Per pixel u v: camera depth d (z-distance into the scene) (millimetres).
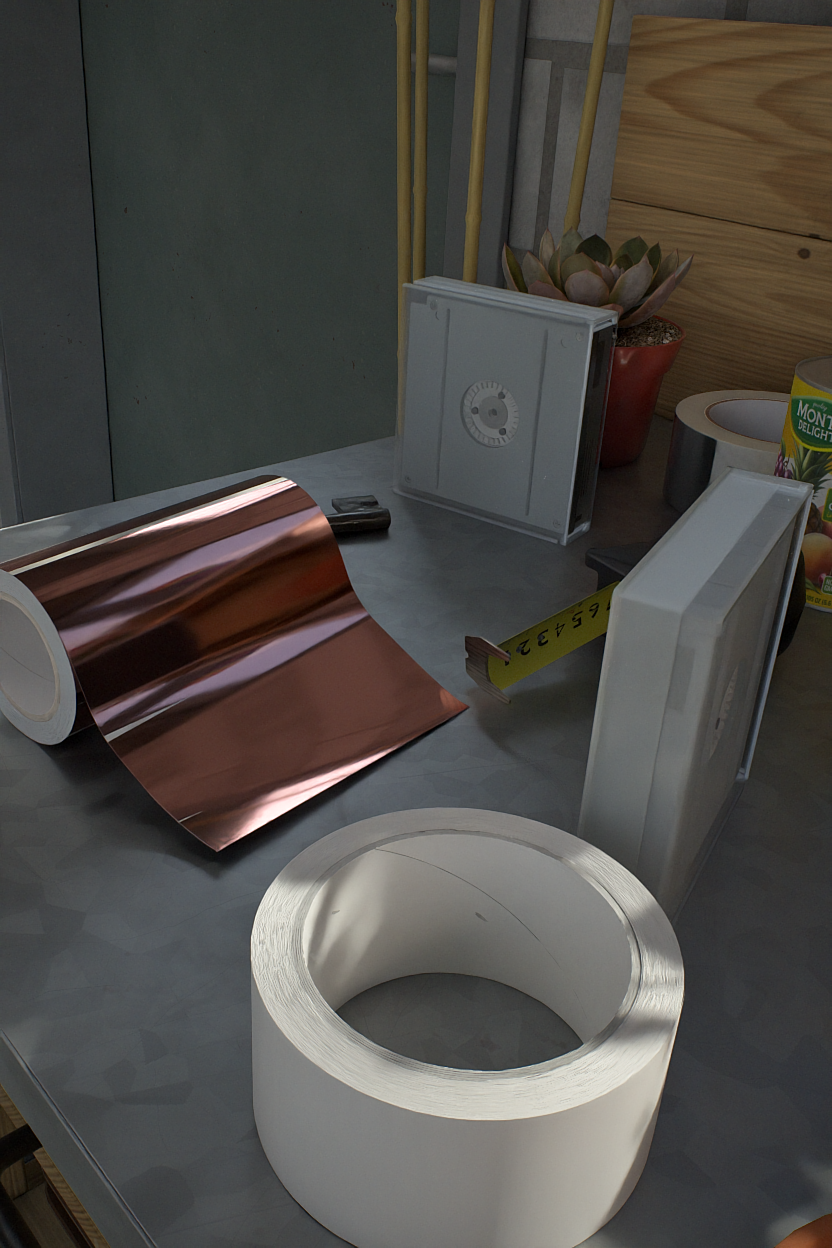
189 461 1699
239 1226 259
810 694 477
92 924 339
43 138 1615
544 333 561
